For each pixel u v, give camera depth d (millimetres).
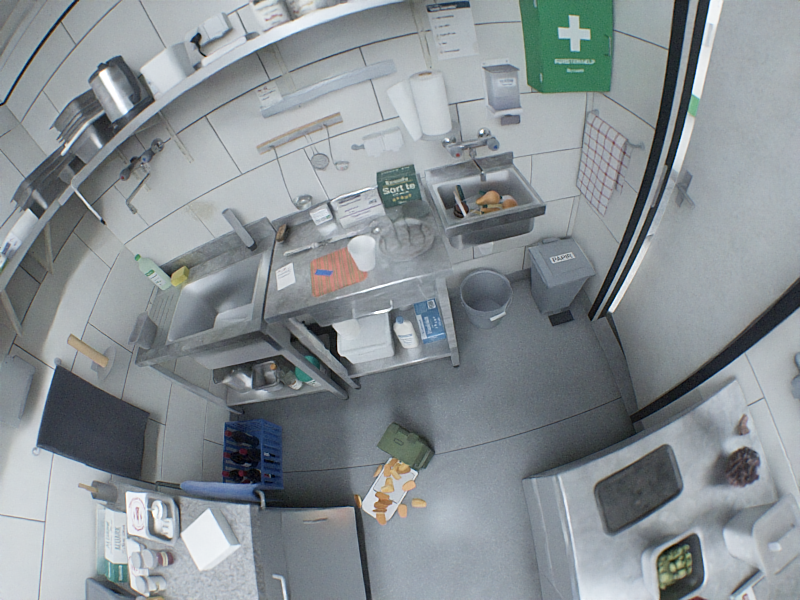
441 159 1159
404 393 1688
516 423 1427
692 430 498
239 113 873
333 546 959
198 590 483
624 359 1407
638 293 1226
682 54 379
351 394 1764
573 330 1605
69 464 605
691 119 1419
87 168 568
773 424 329
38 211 572
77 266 880
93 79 412
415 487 1379
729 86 335
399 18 687
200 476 1316
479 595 963
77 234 884
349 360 1645
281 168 1096
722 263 590
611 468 548
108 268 1075
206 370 1681
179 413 1349
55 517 439
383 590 1080
